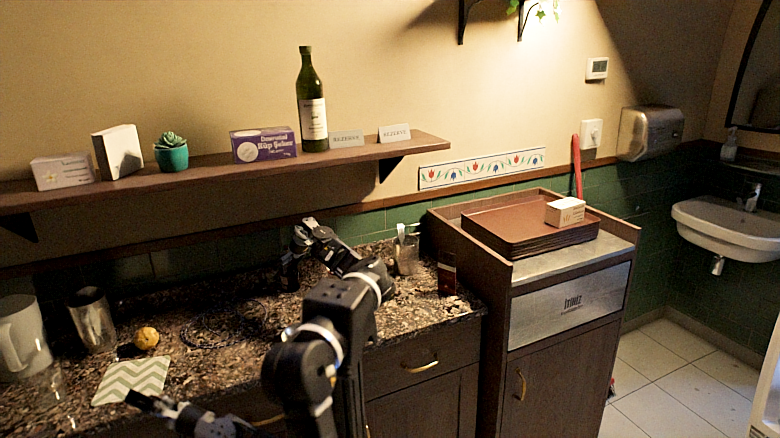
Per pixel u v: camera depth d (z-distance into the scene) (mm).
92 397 1063
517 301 1363
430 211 1704
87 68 1158
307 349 727
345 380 848
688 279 2533
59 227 1245
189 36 1236
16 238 1211
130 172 1174
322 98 1280
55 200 1006
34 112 1140
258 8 1286
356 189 1592
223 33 1269
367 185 1605
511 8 1357
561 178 1986
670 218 2428
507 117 1764
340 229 1615
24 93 1120
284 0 1307
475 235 1584
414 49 1518
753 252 1881
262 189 1454
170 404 797
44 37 1102
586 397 1697
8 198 1014
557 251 1495
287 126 1321
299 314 1375
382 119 1549
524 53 1703
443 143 1385
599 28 1814
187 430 798
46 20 1094
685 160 2324
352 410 931
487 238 1518
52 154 1185
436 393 1429
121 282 1363
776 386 1707
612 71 1915
